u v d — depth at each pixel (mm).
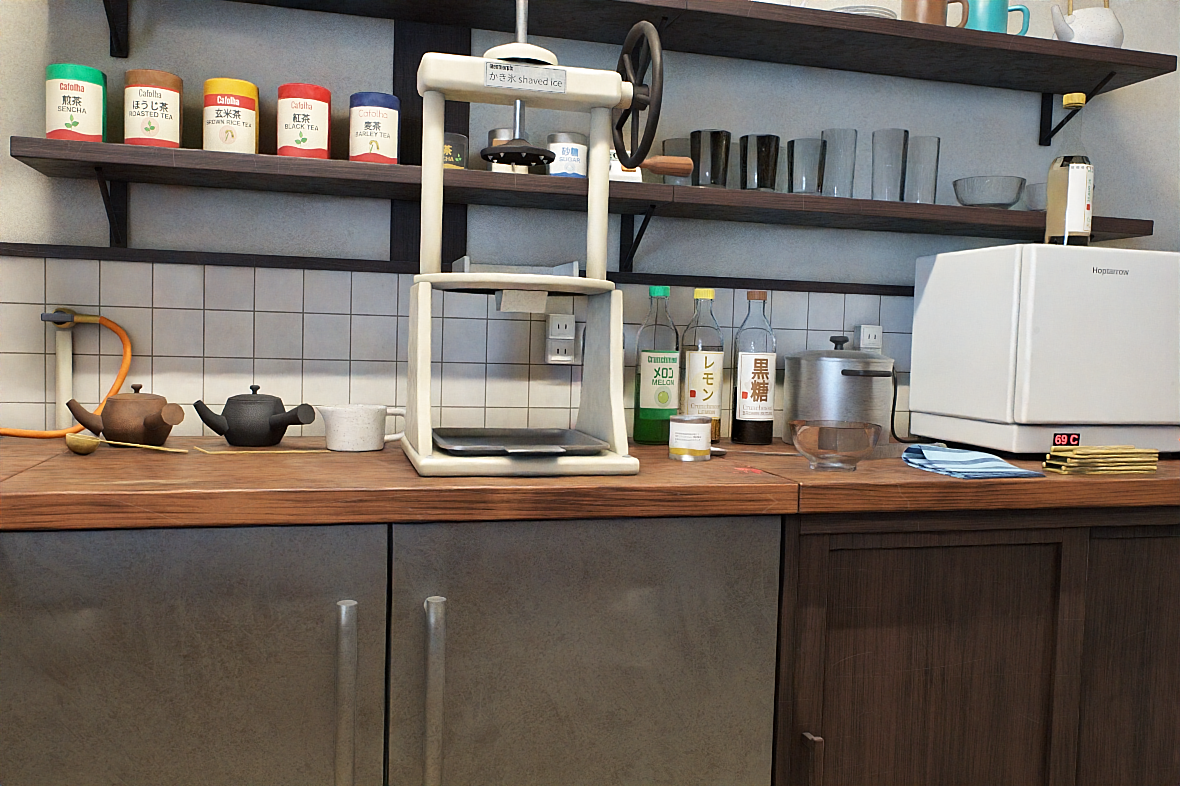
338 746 1040
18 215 1454
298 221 1558
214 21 1508
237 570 1058
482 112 1624
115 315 1487
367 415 1381
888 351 1840
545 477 1187
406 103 1586
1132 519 1369
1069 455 1364
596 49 1669
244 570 1060
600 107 1324
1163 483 1354
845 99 1797
